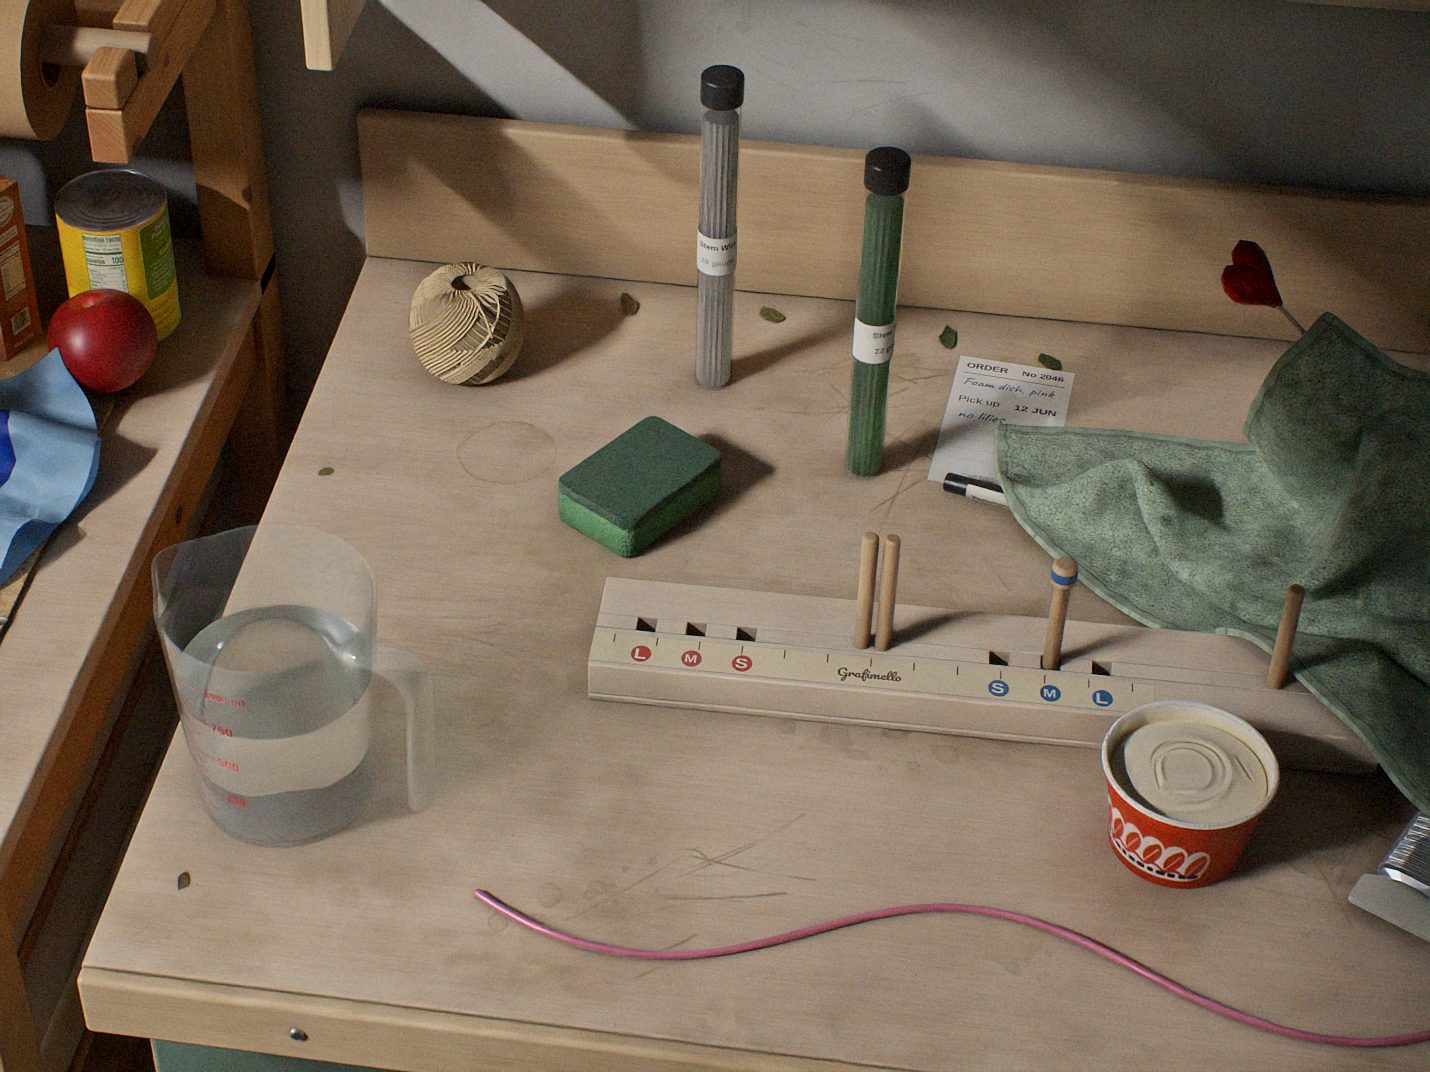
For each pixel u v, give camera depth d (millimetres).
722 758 1469
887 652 1495
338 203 1857
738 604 1526
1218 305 1767
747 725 1490
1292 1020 1327
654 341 1777
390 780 1455
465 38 1751
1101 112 1713
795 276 1805
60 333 1684
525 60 1755
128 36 1542
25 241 1726
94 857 1852
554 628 1553
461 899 1387
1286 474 1588
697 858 1411
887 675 1479
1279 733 1447
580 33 1735
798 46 1716
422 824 1429
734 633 1506
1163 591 1574
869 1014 1328
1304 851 1416
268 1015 1336
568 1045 1315
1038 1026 1323
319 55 1543
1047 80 1703
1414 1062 1306
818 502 1645
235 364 1821
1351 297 1746
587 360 1760
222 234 1810
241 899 1387
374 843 1418
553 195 1792
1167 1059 1307
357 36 1763
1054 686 1473
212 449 1784
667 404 1723
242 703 1330
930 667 1484
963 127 1736
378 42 1764
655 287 1827
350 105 1801
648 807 1440
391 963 1353
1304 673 1468
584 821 1431
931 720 1478
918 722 1480
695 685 1485
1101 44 1680
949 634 1506
